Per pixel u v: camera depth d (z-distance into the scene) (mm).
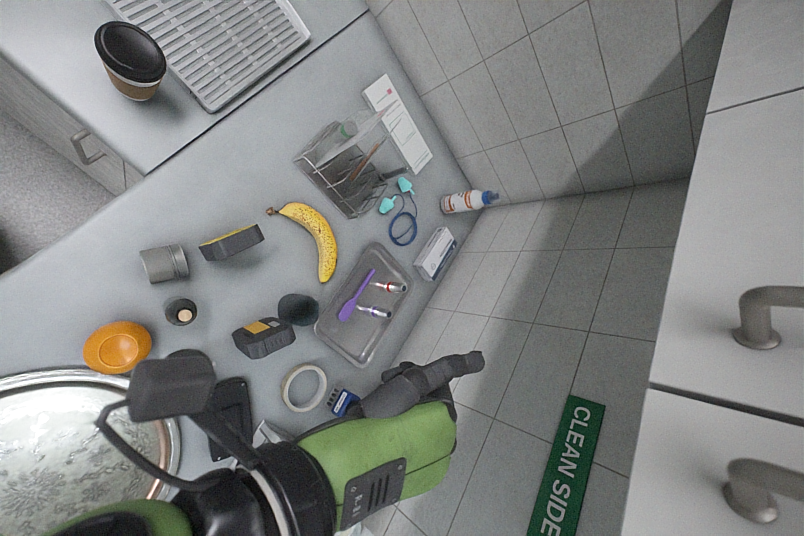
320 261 652
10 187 999
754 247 208
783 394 157
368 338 745
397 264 775
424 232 861
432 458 201
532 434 495
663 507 154
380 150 766
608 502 396
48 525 426
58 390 429
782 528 132
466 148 890
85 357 414
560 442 464
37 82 422
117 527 117
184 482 131
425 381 220
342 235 701
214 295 543
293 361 632
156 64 406
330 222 683
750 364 171
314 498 149
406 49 767
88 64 447
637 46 548
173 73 497
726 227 226
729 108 303
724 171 257
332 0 683
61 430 431
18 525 410
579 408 479
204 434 534
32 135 1027
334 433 180
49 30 426
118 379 458
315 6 659
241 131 569
